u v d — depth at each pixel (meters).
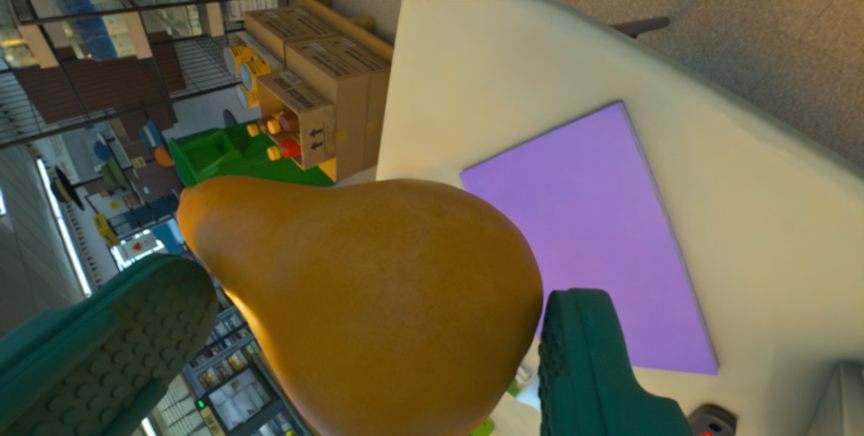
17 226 4.769
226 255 0.081
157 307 0.075
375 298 0.053
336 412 0.057
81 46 3.044
